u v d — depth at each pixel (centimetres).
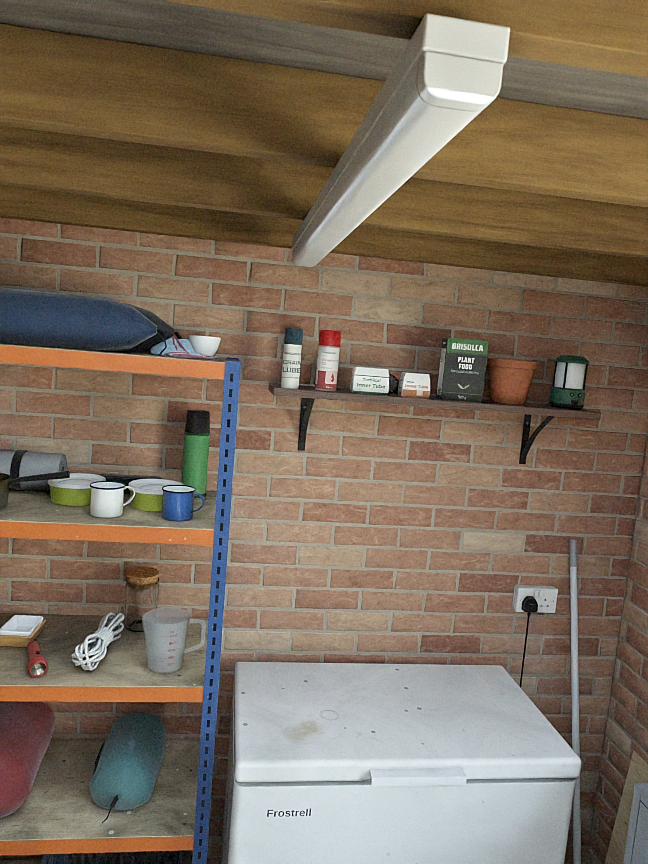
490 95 55.7
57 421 201.3
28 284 195.2
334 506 217.0
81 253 196.3
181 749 213.5
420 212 148.6
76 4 85.2
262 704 183.9
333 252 193.9
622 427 227.8
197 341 191.2
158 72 95.8
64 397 200.8
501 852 171.1
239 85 97.6
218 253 201.6
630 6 59.2
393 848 166.5
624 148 107.0
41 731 194.3
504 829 170.3
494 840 170.3
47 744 196.0
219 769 223.2
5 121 95.6
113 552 208.8
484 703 194.7
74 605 209.4
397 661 227.2
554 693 237.4
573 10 58.5
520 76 95.2
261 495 213.1
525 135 104.5
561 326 220.0
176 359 160.1
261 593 217.3
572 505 228.9
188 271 201.0
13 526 159.8
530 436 217.2
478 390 196.8
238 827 160.1
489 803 168.7
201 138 97.8
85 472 204.4
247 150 99.7
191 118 97.3
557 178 106.1
